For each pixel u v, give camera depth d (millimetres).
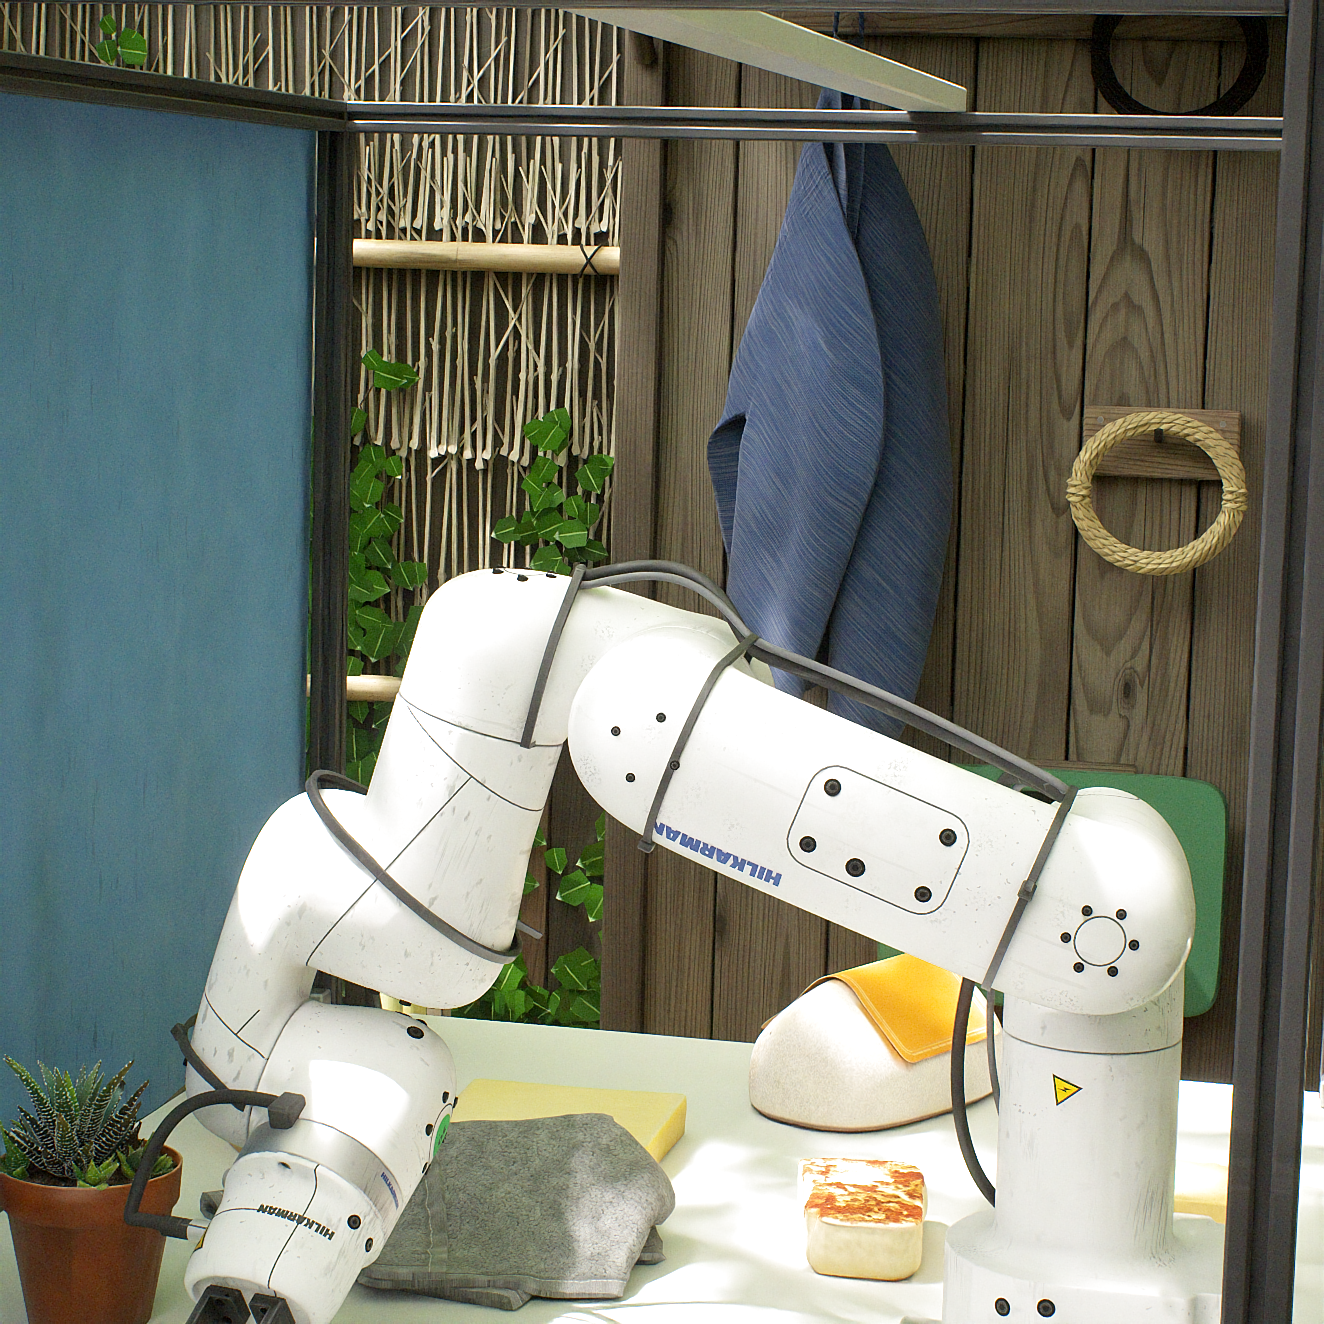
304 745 2182
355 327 3935
